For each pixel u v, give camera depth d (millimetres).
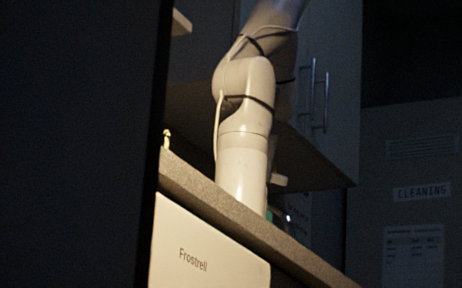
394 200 3995
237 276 1840
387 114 4119
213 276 1766
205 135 3066
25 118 302
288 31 2300
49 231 295
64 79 309
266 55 2288
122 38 319
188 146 3108
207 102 2860
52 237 295
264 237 1946
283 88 2542
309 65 3046
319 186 3387
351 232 4026
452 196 3908
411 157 4020
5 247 290
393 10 4655
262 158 2110
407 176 4005
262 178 2099
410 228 3935
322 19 3248
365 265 3962
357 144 3400
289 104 2557
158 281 1617
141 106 315
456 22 4668
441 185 3939
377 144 4096
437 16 4680
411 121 4069
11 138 299
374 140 4107
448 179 3935
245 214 1889
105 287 296
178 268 1672
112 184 305
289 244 2036
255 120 2117
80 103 309
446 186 3929
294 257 2050
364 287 3936
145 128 314
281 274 2091
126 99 314
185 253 1694
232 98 2163
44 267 292
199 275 1727
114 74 315
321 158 3176
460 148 3954
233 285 1824
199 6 2822
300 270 2095
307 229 3780
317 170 3263
